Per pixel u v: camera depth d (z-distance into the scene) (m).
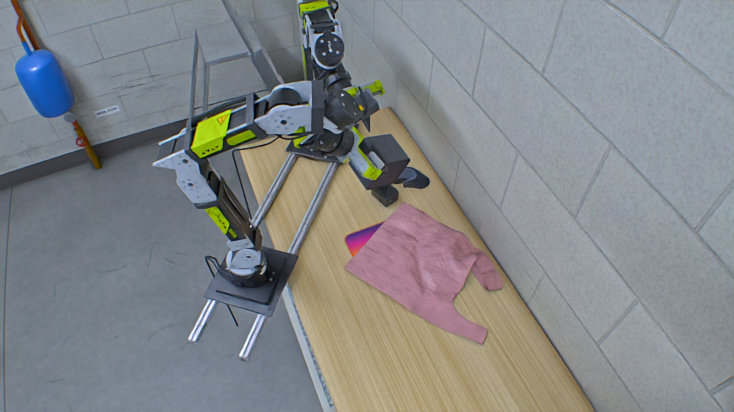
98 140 2.642
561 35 0.829
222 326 2.098
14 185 2.578
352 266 1.288
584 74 0.809
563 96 0.878
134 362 1.974
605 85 0.771
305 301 1.232
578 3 0.765
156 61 2.459
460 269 1.266
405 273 1.267
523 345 1.168
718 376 0.706
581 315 1.030
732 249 0.629
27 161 2.522
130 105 2.577
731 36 0.538
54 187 2.578
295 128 0.828
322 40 0.994
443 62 1.267
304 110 0.799
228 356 2.013
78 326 2.062
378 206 1.432
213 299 1.199
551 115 0.928
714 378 0.715
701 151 0.636
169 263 2.292
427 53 1.335
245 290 1.199
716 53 0.566
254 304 1.192
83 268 2.255
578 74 0.822
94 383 1.903
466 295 1.253
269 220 1.390
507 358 1.146
